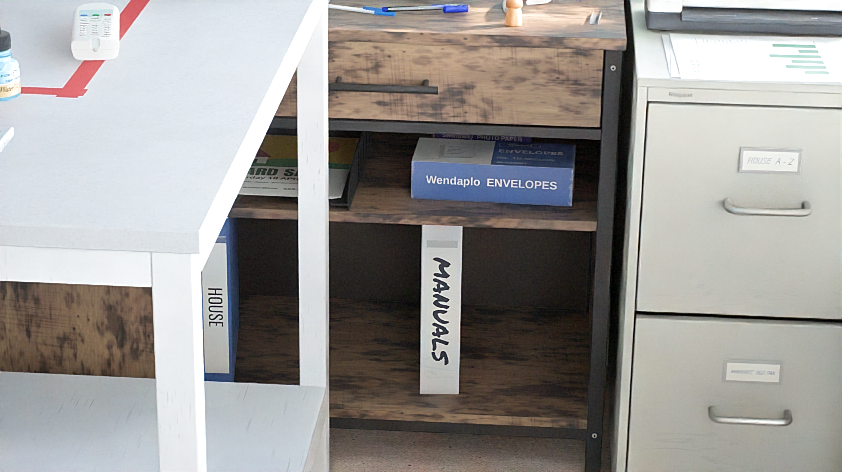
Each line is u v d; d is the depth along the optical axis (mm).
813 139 2817
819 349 2934
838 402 2963
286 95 3000
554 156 3132
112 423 2878
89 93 2217
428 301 3177
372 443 3327
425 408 3190
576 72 2954
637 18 3082
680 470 3023
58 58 2336
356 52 2967
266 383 3266
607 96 2962
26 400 2942
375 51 2964
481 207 3096
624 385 2980
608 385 3510
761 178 2844
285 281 3580
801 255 2882
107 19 2401
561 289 3547
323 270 2928
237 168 2037
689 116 2818
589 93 2964
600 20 2996
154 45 2390
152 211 1889
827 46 2931
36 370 3200
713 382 2966
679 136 2830
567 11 3040
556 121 2984
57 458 2779
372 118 3003
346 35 2936
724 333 2936
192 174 1983
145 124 2122
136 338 3166
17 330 3176
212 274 3168
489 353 3382
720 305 2920
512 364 3344
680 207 2869
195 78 2273
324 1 2781
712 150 2834
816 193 2846
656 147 2838
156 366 1909
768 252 2884
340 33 2935
